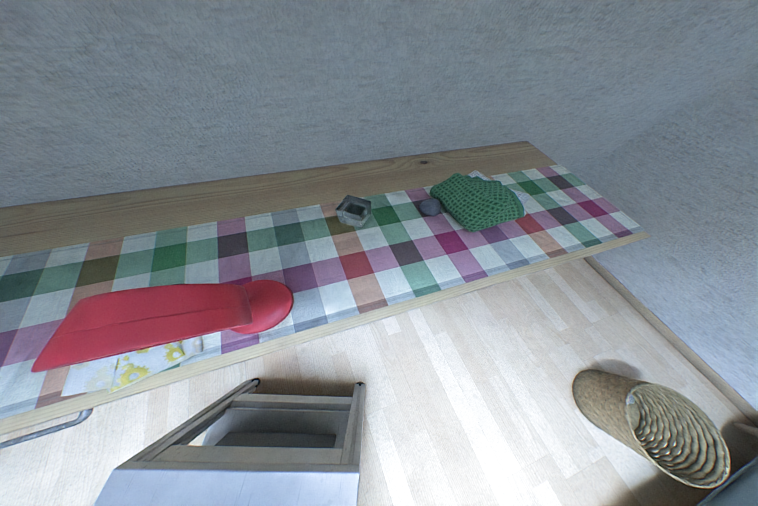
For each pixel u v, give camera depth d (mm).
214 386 583
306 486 281
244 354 215
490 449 556
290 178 359
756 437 616
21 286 233
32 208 289
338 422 457
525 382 646
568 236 335
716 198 547
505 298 791
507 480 527
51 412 181
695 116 530
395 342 679
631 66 353
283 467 295
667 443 540
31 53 166
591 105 428
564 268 884
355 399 503
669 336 741
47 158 244
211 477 279
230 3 168
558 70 320
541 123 441
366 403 589
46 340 208
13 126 207
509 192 304
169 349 206
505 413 601
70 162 256
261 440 414
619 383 564
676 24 298
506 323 740
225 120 257
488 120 387
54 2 146
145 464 287
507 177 404
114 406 545
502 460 546
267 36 194
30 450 493
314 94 256
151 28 170
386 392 606
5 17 147
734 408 652
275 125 282
